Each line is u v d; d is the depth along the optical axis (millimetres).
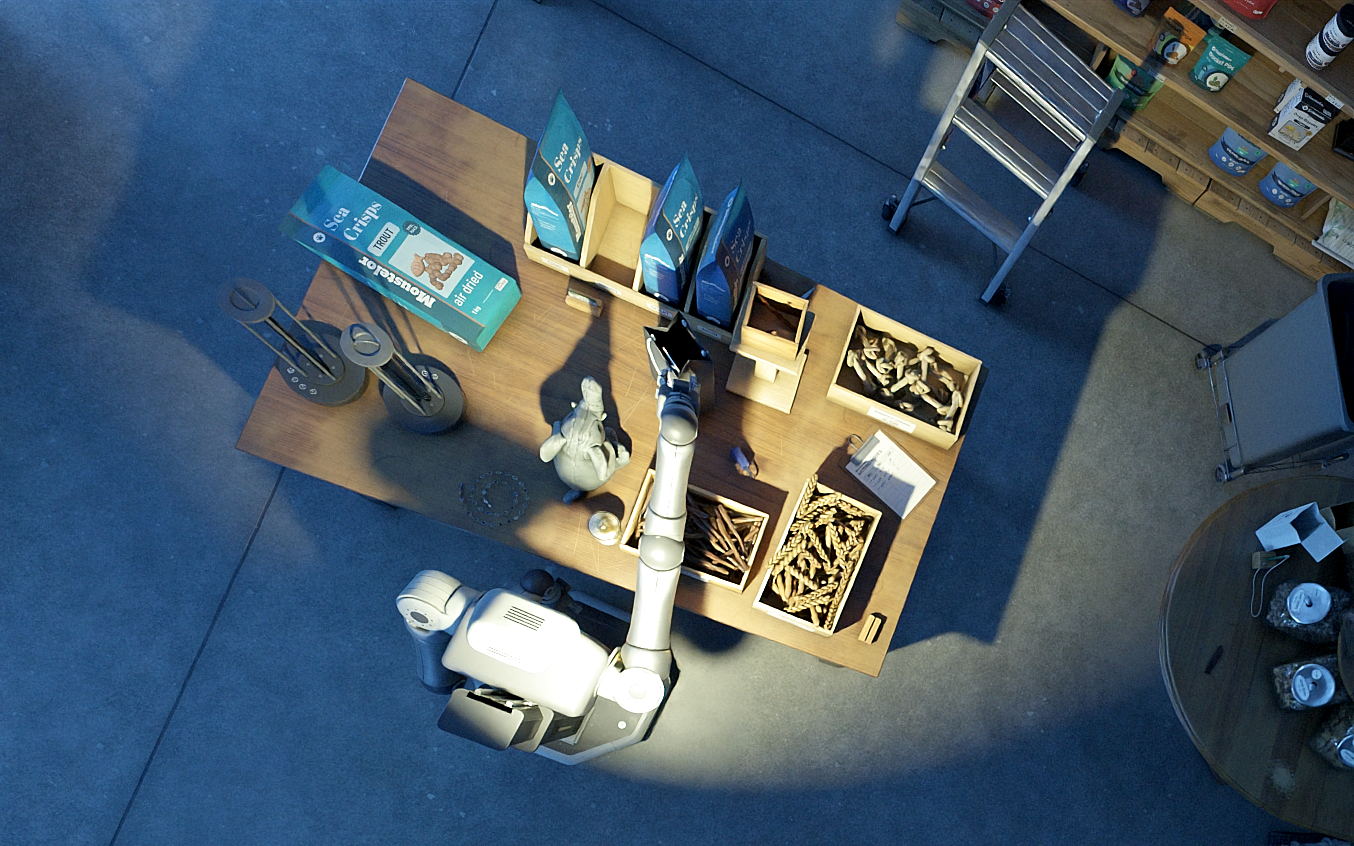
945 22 3244
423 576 1969
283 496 2685
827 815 3251
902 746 3345
